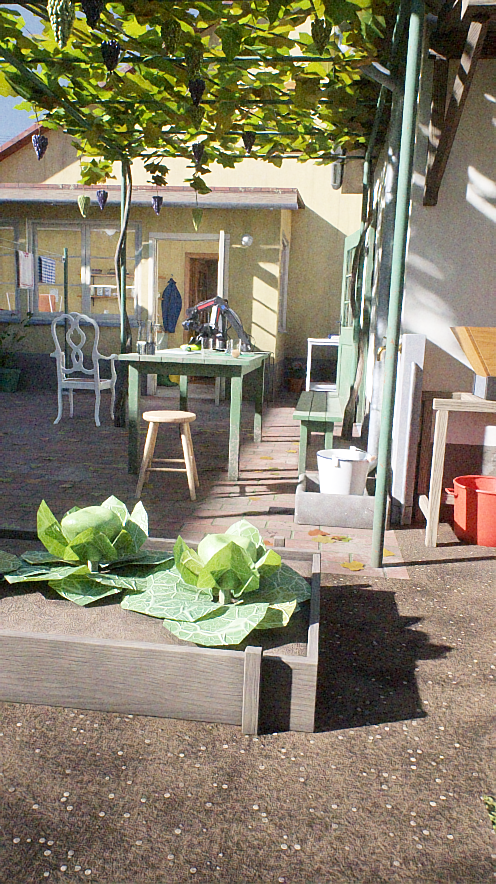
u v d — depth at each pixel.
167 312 10.511
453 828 1.255
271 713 1.536
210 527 3.081
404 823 1.263
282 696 1.526
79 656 1.568
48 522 1.981
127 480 3.942
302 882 1.119
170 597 1.829
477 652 1.960
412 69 2.312
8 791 1.307
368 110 4.577
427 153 3.069
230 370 3.946
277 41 3.430
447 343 3.228
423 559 2.755
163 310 10.548
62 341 8.690
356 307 5.536
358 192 7.262
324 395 5.124
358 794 1.337
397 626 2.114
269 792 1.333
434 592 2.405
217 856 1.167
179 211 8.236
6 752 1.425
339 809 1.293
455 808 1.308
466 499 2.979
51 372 8.779
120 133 4.974
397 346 2.484
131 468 4.100
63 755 1.422
